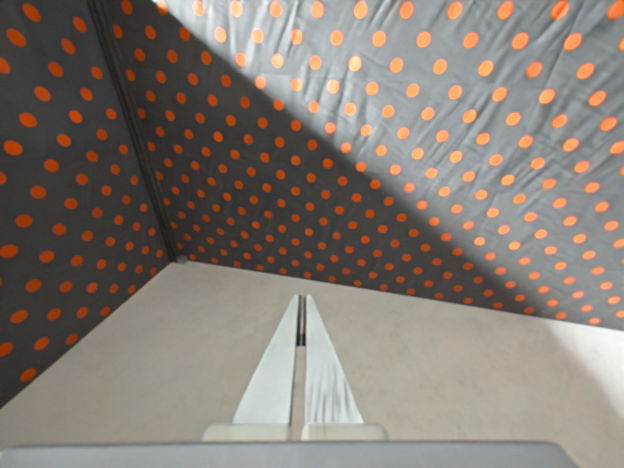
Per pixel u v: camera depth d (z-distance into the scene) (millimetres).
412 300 586
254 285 605
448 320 538
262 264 634
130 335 471
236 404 377
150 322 498
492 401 399
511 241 484
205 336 476
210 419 359
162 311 523
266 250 608
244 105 449
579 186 416
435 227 498
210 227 605
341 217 526
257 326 501
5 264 344
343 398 72
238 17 387
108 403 371
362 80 397
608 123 369
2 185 331
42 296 391
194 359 435
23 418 352
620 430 374
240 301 557
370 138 438
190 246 649
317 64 398
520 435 361
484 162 424
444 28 349
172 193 575
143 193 551
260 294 579
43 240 383
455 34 350
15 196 345
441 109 397
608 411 396
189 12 395
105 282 490
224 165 516
